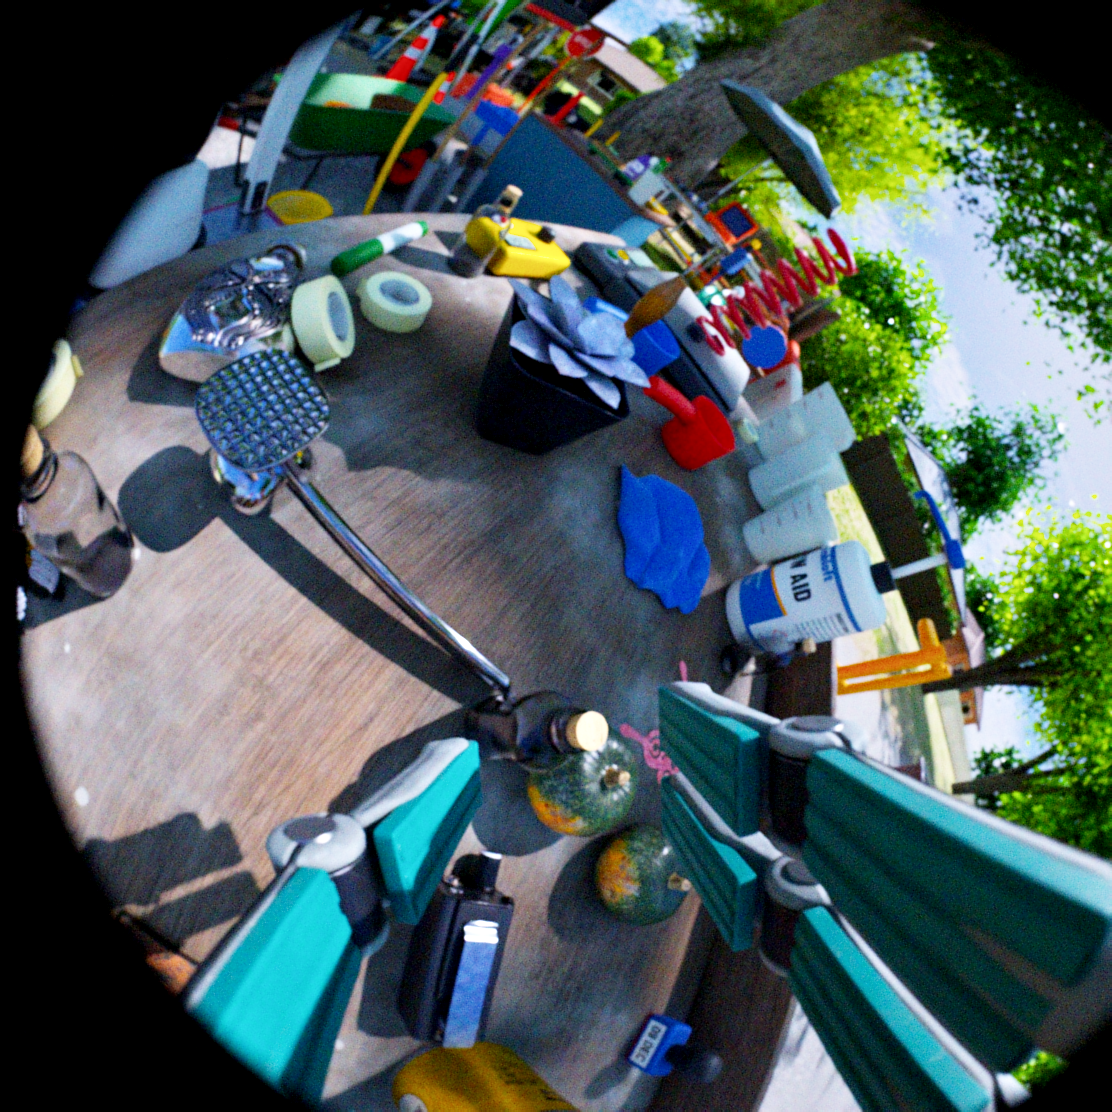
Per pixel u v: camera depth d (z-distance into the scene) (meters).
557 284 0.213
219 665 0.103
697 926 0.249
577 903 0.191
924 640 1.525
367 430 0.190
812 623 0.368
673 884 0.191
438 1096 0.050
